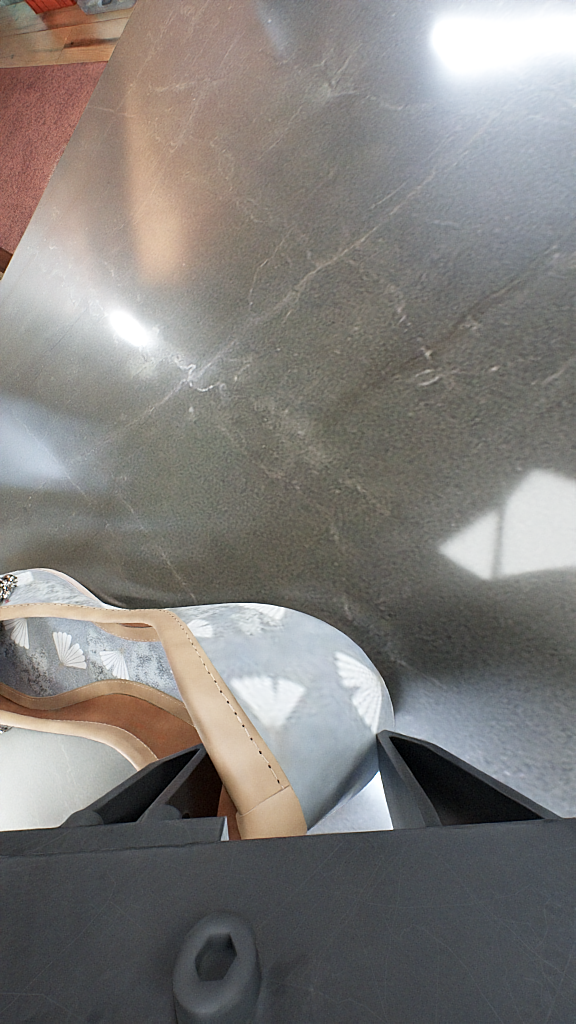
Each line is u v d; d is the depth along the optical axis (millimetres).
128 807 67
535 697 90
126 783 69
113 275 178
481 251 104
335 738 75
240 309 141
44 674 170
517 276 99
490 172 104
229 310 144
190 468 146
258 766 63
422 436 107
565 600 89
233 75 152
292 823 58
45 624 173
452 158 109
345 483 117
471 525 100
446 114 111
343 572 115
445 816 71
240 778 60
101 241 185
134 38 185
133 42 185
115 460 167
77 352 187
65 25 1752
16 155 1861
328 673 87
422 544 105
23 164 1821
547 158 98
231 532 135
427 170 112
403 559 107
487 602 96
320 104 132
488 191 104
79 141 200
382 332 115
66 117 1674
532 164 100
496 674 94
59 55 1756
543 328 95
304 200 132
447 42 113
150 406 159
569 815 86
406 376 111
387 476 111
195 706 69
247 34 150
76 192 198
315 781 67
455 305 106
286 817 58
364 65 125
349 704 82
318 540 119
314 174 131
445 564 102
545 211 97
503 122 104
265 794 60
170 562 147
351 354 119
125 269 174
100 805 64
